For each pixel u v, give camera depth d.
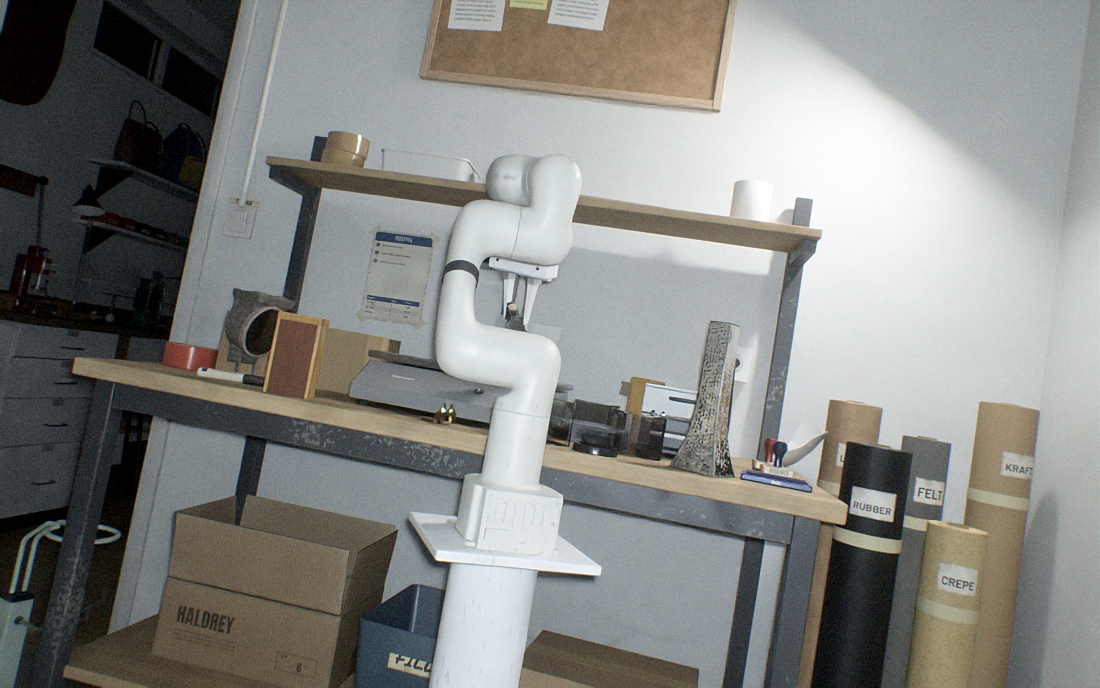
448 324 1.062
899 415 1.854
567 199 1.151
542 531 1.025
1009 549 1.606
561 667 1.490
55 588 1.429
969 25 1.920
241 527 1.528
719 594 1.877
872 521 1.426
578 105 2.058
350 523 1.782
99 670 1.444
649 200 2.002
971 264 1.862
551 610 1.935
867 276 1.898
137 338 4.470
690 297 1.961
